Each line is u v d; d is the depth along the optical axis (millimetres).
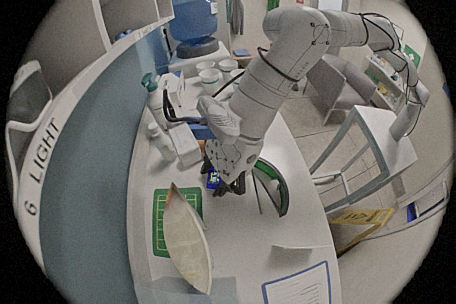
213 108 189
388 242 352
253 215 306
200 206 322
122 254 190
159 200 330
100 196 200
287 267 225
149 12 188
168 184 358
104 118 253
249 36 1807
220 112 188
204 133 191
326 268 199
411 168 657
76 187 140
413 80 132
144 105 489
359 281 247
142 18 194
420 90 142
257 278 217
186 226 152
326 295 147
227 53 664
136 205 286
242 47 1953
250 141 221
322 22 96
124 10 156
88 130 196
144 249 245
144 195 340
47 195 68
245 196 334
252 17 1543
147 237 274
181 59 666
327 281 175
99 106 233
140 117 450
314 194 319
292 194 326
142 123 412
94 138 214
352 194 516
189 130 165
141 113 460
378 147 362
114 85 292
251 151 226
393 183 962
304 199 315
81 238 107
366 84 1138
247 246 265
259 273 225
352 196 514
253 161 247
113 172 265
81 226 120
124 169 314
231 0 1214
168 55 875
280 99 185
